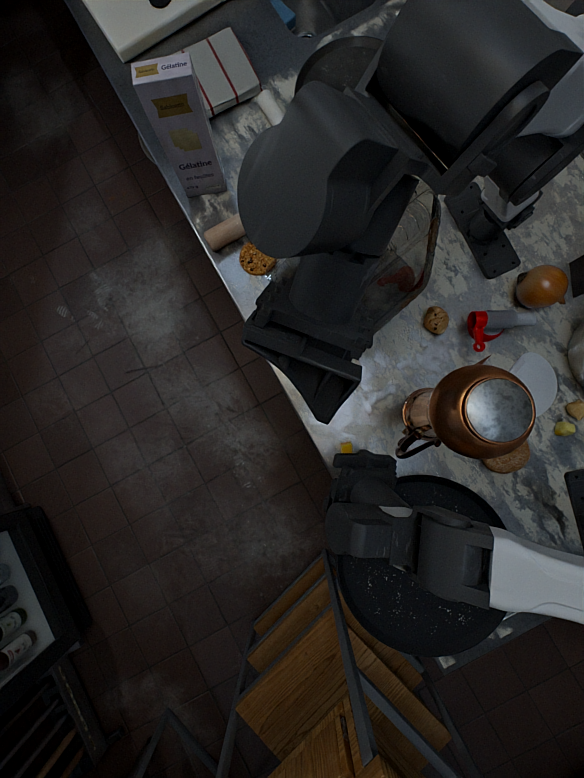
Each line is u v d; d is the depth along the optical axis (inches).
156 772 57.40
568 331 25.37
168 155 23.59
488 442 14.32
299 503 59.95
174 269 65.14
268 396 61.97
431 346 25.87
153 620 59.61
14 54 71.43
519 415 14.26
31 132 69.54
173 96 19.58
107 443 62.88
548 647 55.67
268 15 29.16
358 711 25.56
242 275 27.23
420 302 26.19
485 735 55.05
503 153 13.05
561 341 25.32
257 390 62.18
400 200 8.00
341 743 24.38
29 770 58.60
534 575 11.36
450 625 24.02
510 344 25.55
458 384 15.01
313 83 5.45
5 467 63.59
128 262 65.86
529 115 6.55
